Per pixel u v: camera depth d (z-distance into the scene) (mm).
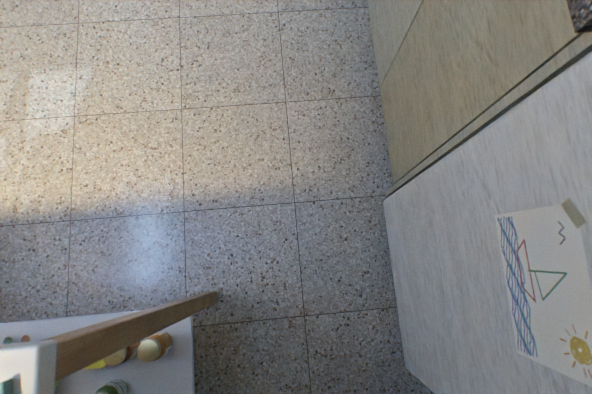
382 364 1107
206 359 1094
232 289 1138
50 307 1110
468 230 604
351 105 1278
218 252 1160
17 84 1254
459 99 668
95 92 1257
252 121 1254
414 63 869
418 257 851
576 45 400
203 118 1251
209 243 1165
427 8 773
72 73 1269
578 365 388
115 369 881
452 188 649
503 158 492
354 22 1346
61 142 1217
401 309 1022
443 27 707
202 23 1325
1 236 1148
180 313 760
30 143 1213
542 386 450
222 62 1296
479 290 584
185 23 1323
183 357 891
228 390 1079
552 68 437
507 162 484
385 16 1061
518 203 468
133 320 538
